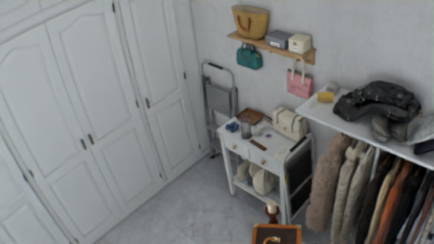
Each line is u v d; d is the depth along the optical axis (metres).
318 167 2.110
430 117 1.922
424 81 1.913
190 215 3.042
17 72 1.694
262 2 2.329
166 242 2.785
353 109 2.006
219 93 3.049
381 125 1.809
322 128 2.619
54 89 1.989
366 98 1.906
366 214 1.991
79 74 2.126
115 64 2.374
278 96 2.729
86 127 2.319
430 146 1.712
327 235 2.888
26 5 1.589
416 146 1.772
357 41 2.052
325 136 2.643
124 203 2.889
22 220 1.978
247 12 2.412
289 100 2.678
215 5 2.621
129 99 2.596
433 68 1.836
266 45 2.308
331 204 2.286
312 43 2.265
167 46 2.737
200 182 3.381
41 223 2.146
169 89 2.932
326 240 2.846
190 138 3.395
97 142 2.450
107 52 2.268
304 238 2.866
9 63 1.622
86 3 1.973
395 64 1.976
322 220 2.294
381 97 1.844
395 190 1.861
